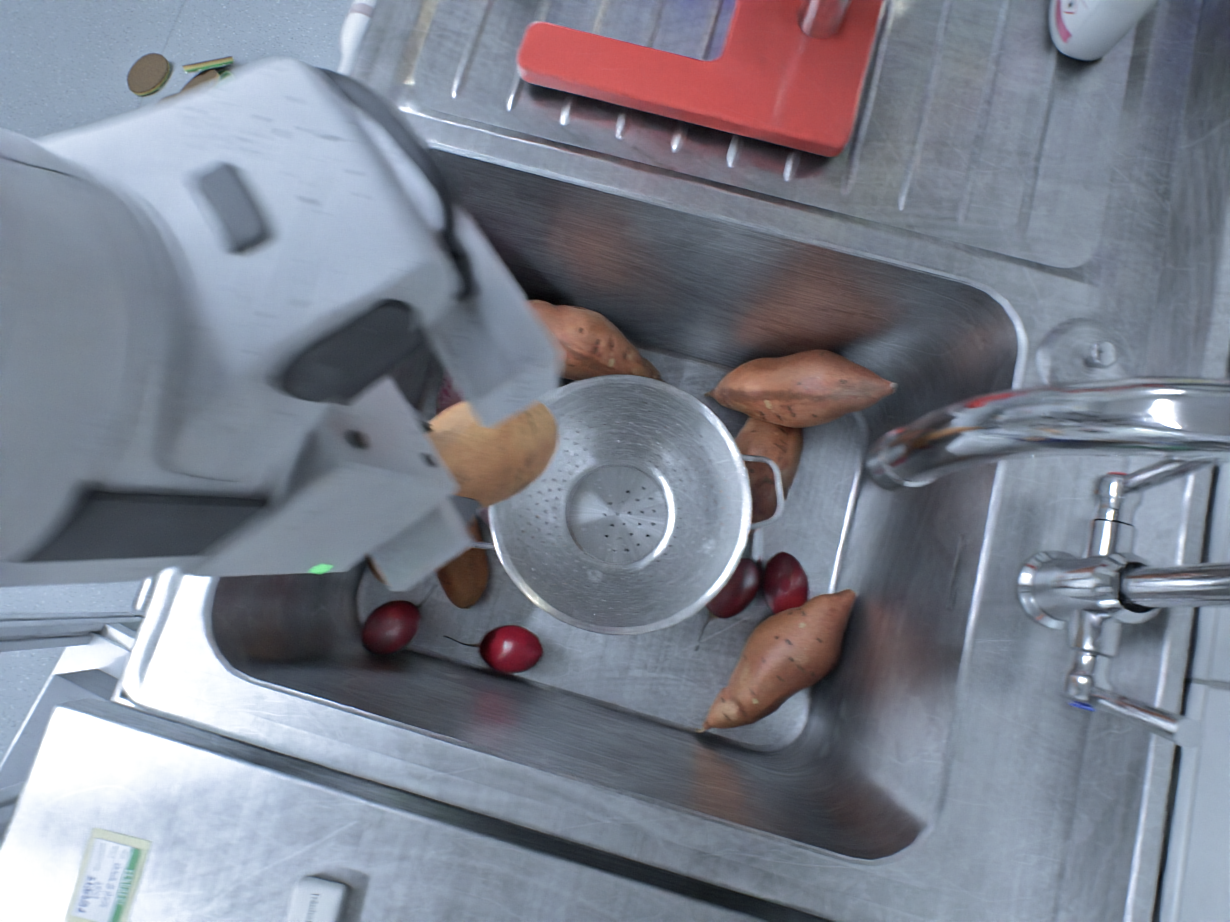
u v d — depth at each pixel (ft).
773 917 1.720
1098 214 1.908
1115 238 1.875
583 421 2.537
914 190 1.922
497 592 2.637
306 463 0.674
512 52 1.998
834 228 1.881
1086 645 1.507
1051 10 1.981
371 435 0.774
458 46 2.002
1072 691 1.498
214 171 0.505
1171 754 1.467
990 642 1.699
